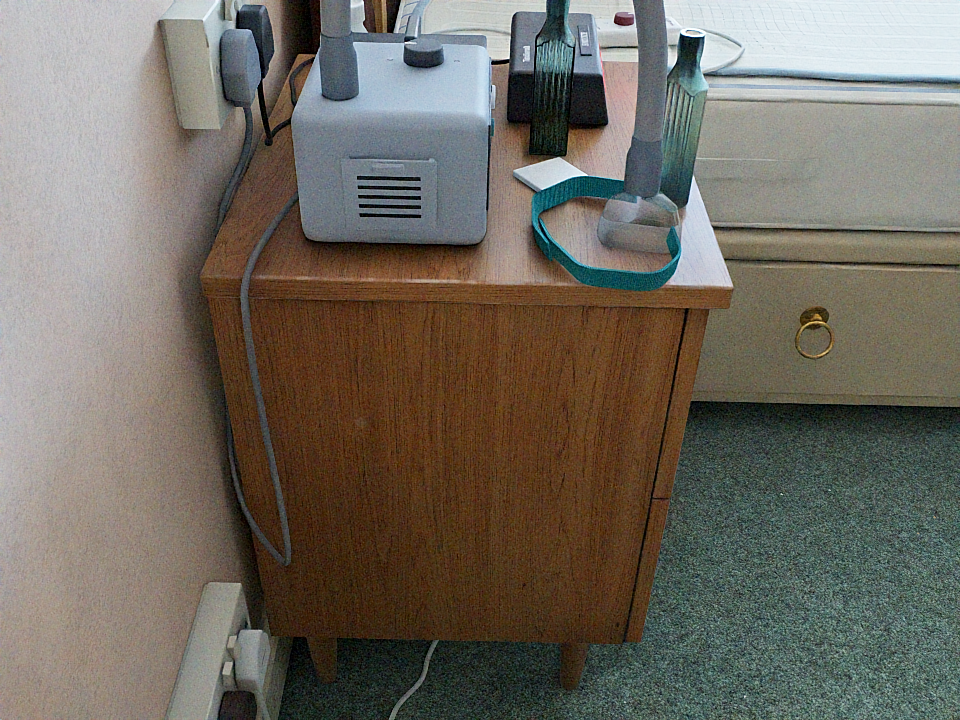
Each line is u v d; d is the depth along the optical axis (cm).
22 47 49.3
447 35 91.1
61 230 54.4
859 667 119.1
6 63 47.6
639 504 91.0
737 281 135.1
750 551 133.7
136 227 66.3
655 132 73.1
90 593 59.7
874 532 136.9
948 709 114.7
